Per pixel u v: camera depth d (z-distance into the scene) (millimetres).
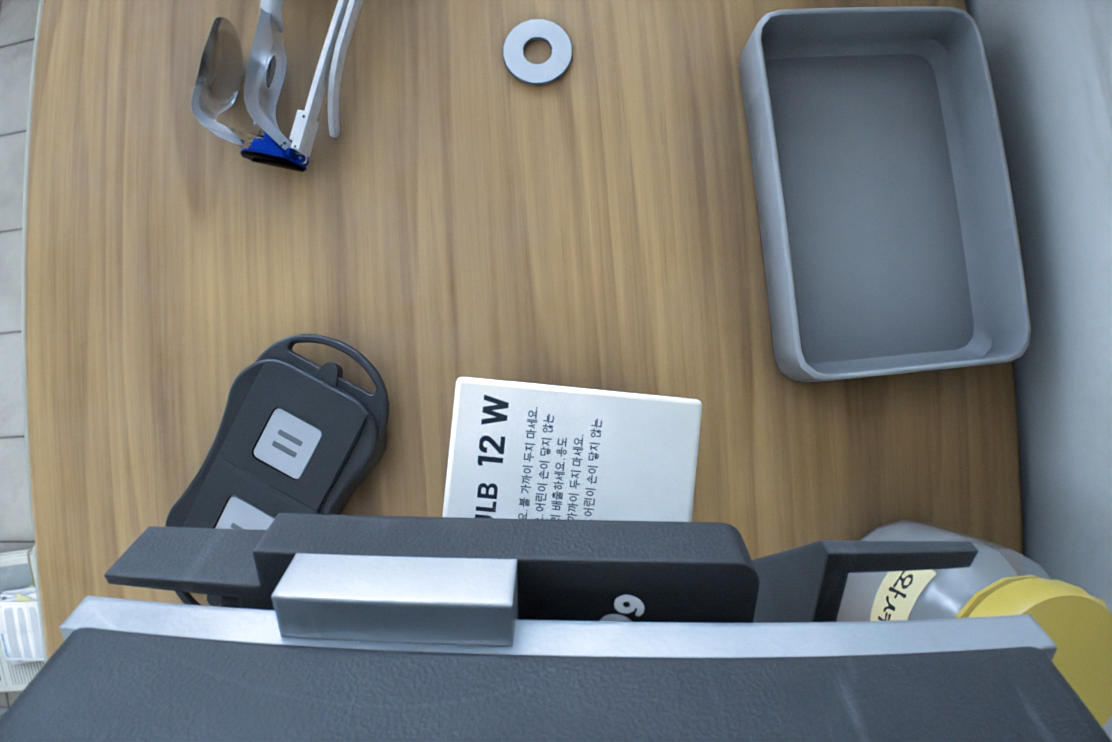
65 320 278
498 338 276
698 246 276
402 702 53
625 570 65
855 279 273
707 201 277
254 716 51
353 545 66
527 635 62
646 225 277
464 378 160
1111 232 218
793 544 272
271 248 278
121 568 68
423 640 60
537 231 277
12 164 1149
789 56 275
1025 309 244
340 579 61
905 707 52
